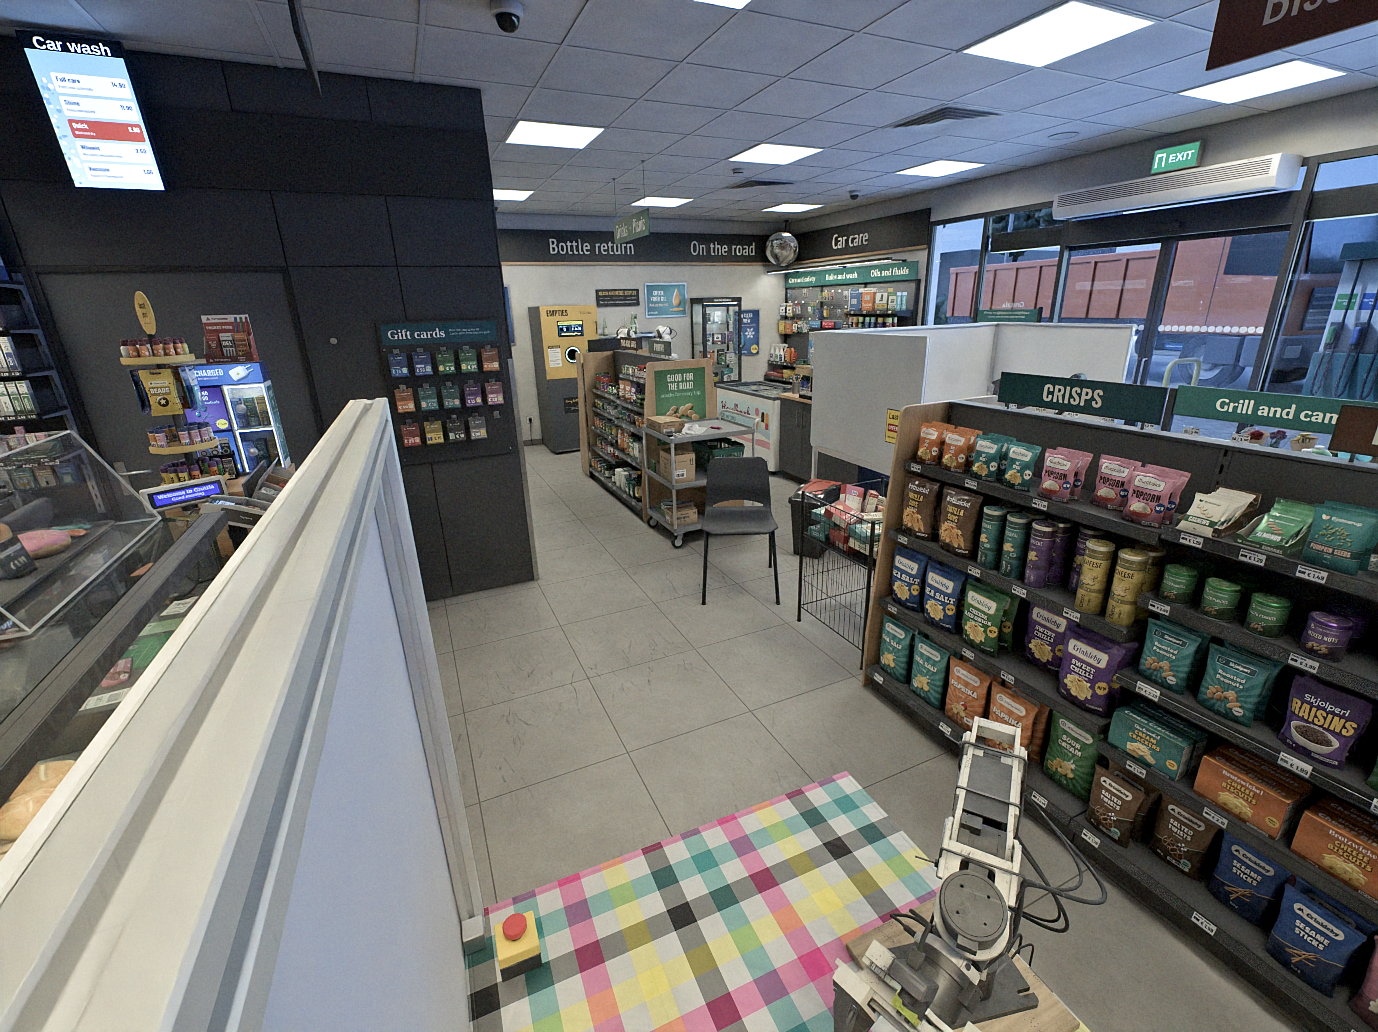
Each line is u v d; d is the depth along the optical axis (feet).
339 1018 1.055
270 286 10.247
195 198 9.492
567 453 25.658
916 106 12.359
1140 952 5.628
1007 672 7.128
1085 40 9.326
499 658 10.678
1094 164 16.812
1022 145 15.810
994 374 17.641
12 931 0.376
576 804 7.488
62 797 0.481
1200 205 14.801
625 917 3.681
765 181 19.408
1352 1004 4.718
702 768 8.012
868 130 14.007
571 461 24.296
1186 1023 5.072
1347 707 4.619
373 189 10.373
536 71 9.985
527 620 11.957
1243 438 6.303
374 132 10.160
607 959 3.447
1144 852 6.111
